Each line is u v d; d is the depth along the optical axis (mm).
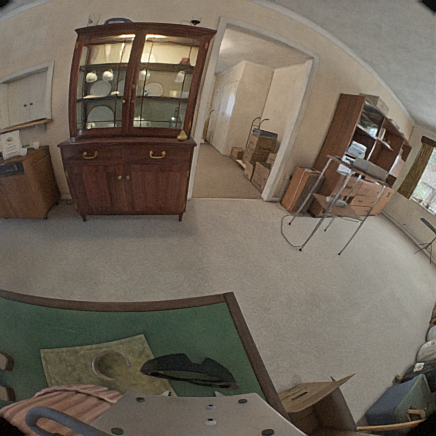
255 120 3449
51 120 918
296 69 2078
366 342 656
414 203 2136
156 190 1254
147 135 1079
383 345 593
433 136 1407
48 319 176
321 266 1320
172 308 279
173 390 143
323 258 1414
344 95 1287
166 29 573
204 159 3325
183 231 1442
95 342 181
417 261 1549
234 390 155
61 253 946
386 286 1126
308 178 1733
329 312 916
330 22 563
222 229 1556
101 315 229
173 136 1134
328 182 1768
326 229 1817
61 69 667
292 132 1615
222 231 1532
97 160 976
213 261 1220
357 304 965
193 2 536
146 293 899
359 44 693
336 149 1597
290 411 220
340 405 221
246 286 1072
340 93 1335
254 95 3033
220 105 3965
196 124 1371
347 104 1295
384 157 2001
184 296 938
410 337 562
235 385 146
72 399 50
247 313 895
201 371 152
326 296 1041
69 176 974
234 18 708
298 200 1913
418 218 2017
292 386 477
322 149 1797
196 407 52
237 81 2895
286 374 549
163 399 59
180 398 63
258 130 2716
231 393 150
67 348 148
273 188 2074
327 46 910
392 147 1806
